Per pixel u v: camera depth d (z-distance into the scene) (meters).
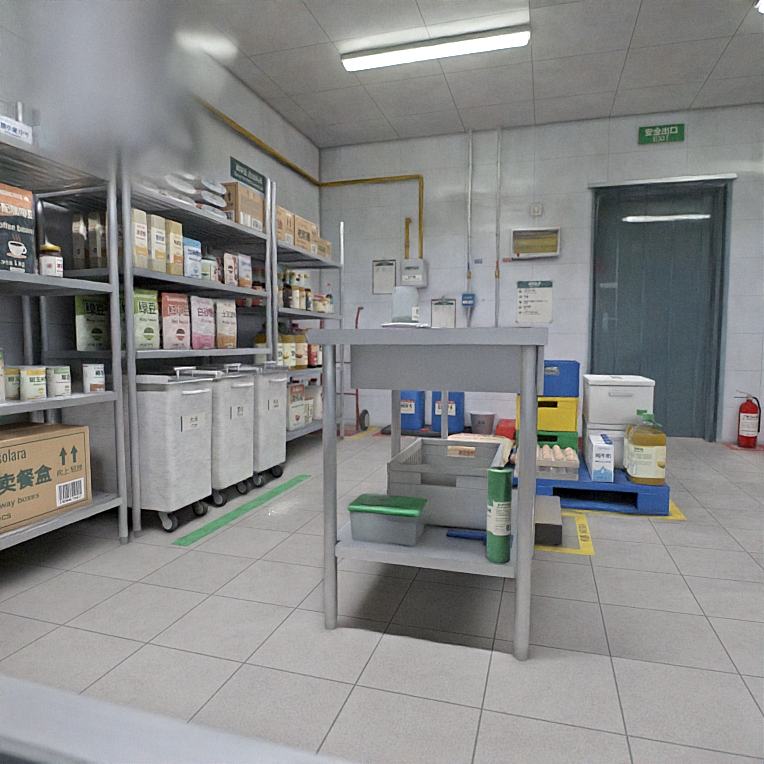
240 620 1.568
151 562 1.980
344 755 1.049
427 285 4.981
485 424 4.659
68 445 1.939
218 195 2.878
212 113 3.521
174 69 0.062
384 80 3.830
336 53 3.466
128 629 1.511
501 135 4.694
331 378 1.463
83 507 1.989
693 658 1.370
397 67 3.646
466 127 4.672
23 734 0.421
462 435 3.246
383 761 1.033
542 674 1.310
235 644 1.441
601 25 3.134
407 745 1.076
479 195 4.786
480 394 4.913
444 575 1.879
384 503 1.535
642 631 1.504
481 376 1.459
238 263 2.999
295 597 1.713
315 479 3.207
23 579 1.824
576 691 1.243
